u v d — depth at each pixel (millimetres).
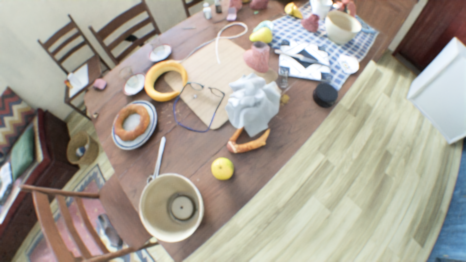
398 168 1211
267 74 654
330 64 678
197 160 537
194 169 526
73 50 1083
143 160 540
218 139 562
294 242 1058
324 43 731
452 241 734
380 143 1307
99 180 1239
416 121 1377
